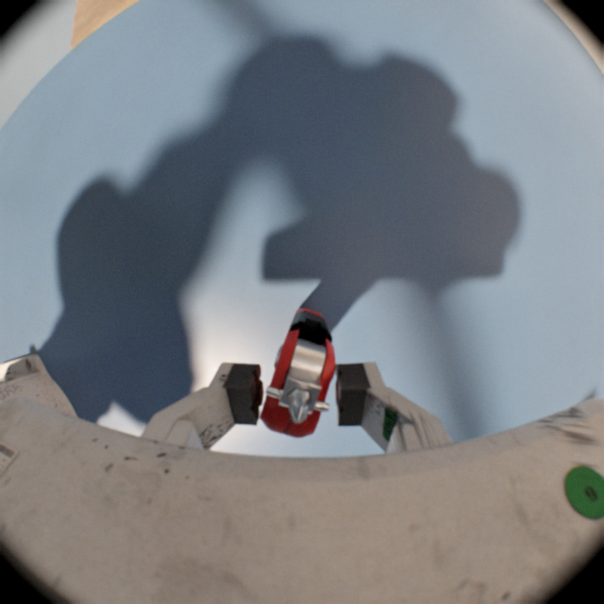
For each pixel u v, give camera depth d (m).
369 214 0.181
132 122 0.183
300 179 0.181
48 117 0.186
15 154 0.191
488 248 0.178
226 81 0.177
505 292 0.179
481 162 0.173
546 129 0.163
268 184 0.183
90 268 0.194
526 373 0.183
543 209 0.171
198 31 0.173
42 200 0.192
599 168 0.159
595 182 0.162
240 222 0.185
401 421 0.059
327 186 0.181
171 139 0.183
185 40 0.174
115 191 0.188
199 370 0.194
